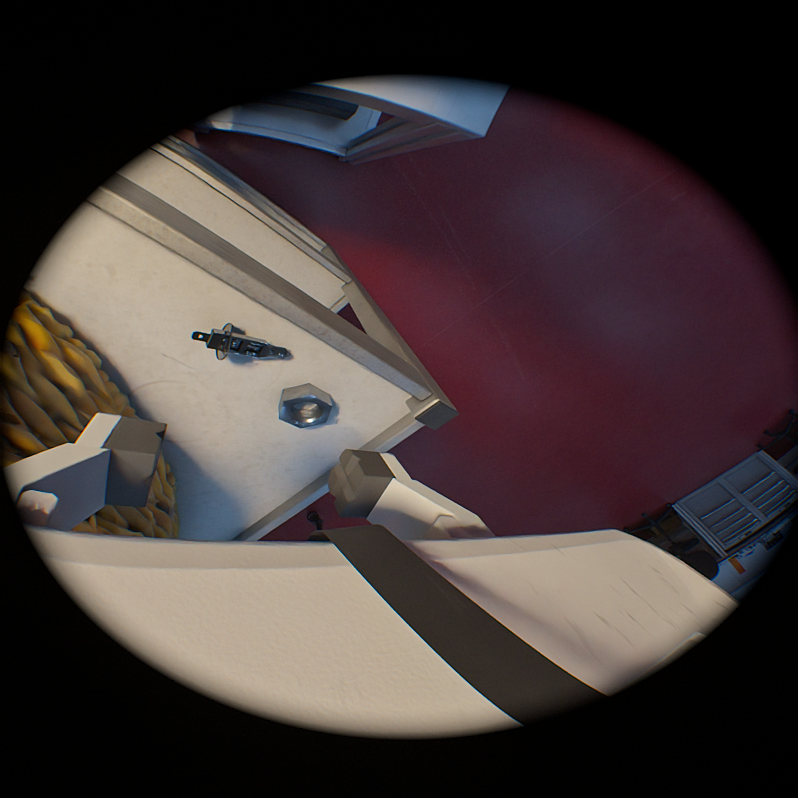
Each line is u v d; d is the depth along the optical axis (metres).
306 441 0.263
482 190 0.892
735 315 1.575
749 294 1.489
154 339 0.177
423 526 0.088
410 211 0.890
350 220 0.870
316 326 0.184
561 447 2.006
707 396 2.091
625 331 1.444
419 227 0.928
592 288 1.232
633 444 2.257
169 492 0.223
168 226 0.131
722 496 3.433
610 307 1.322
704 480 3.477
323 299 0.515
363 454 0.099
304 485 0.302
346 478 0.099
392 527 0.093
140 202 0.126
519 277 1.125
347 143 0.627
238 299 0.175
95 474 0.058
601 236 1.082
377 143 0.430
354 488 0.091
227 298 0.173
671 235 1.140
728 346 1.754
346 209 0.847
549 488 2.377
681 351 1.660
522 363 1.419
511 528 2.742
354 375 0.230
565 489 2.469
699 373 1.861
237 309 0.179
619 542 0.086
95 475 0.058
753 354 1.901
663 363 1.689
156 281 0.156
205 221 0.396
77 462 0.052
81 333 0.161
